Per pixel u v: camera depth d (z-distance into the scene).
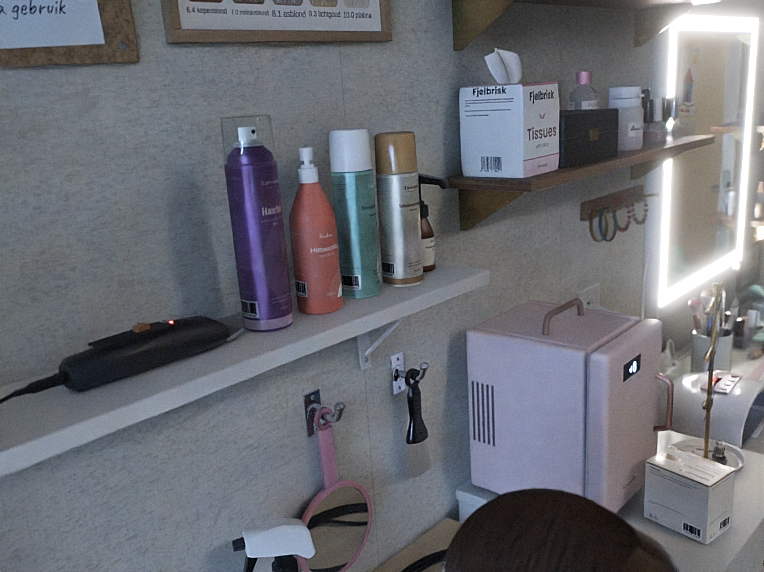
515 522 0.513
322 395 0.977
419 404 1.071
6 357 0.674
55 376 0.621
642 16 1.450
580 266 1.445
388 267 0.901
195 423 0.836
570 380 1.034
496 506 0.541
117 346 0.649
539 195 1.298
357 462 1.048
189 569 0.859
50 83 0.668
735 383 1.422
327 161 0.925
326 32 0.875
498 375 1.116
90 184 0.708
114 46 0.693
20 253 0.670
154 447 0.801
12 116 0.648
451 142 1.099
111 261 0.735
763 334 1.853
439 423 1.178
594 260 1.485
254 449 0.905
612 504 1.070
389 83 0.985
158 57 0.740
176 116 0.764
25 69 0.650
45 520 0.723
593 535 0.495
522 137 1.006
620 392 1.035
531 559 0.490
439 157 1.083
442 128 1.079
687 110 1.617
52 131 0.675
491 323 1.155
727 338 1.622
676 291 1.727
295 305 0.855
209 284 0.823
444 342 1.157
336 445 1.011
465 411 1.227
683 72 1.573
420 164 1.055
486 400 1.144
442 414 1.181
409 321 1.087
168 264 0.782
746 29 1.814
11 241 0.663
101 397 0.624
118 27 0.693
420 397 1.072
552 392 1.059
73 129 0.689
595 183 1.441
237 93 0.814
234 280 0.847
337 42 0.909
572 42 1.305
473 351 1.136
